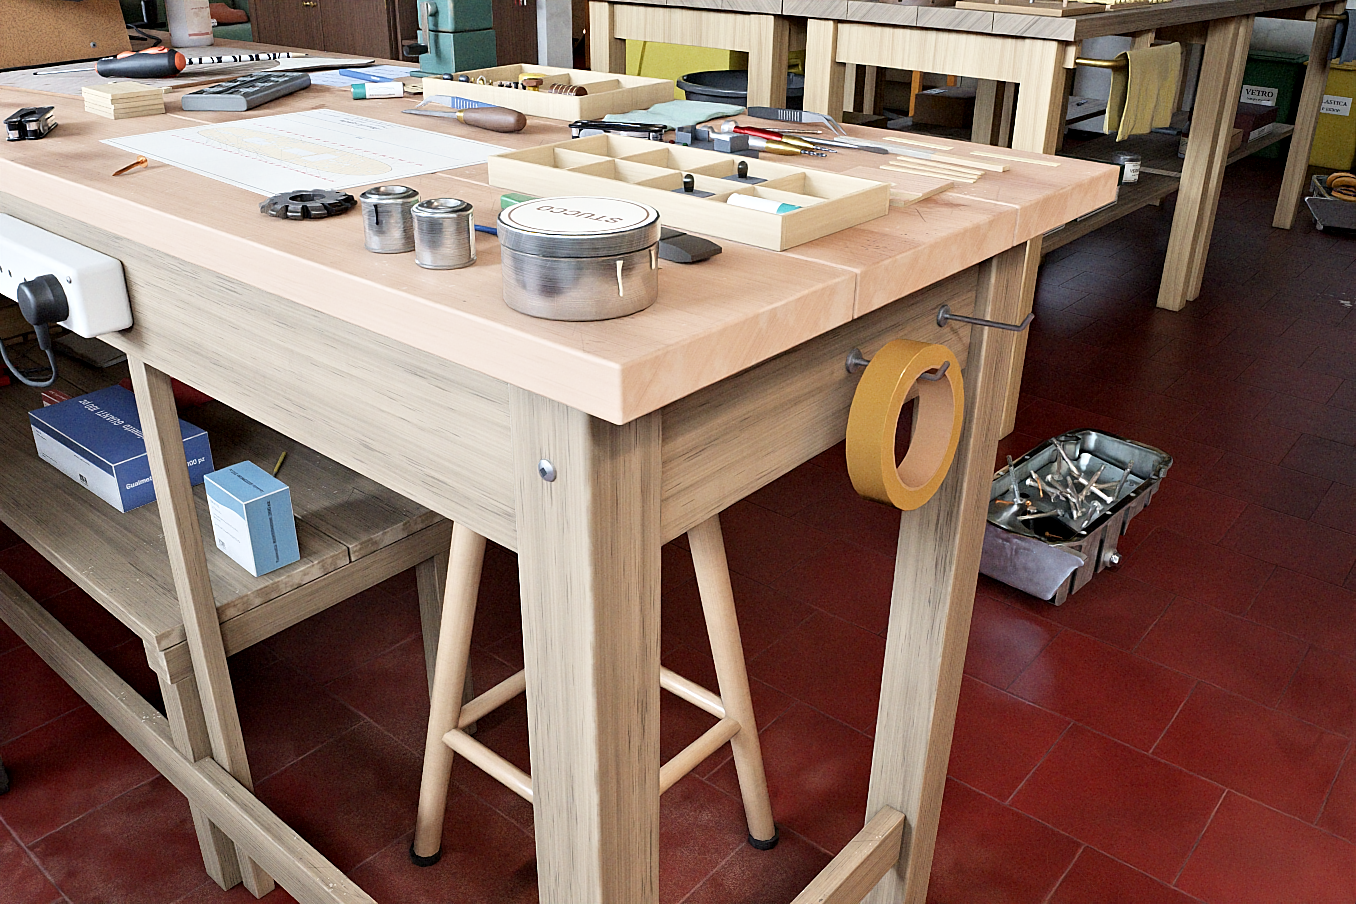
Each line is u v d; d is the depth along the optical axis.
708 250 0.594
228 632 1.094
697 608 1.691
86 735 1.407
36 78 1.210
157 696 1.481
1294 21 5.019
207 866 1.197
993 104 3.125
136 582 1.112
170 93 1.128
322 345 0.670
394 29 4.692
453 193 0.735
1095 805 1.322
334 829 1.273
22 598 1.364
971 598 0.988
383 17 4.662
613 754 0.618
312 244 0.623
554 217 0.519
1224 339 2.793
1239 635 1.638
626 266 0.507
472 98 1.041
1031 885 1.211
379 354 0.632
